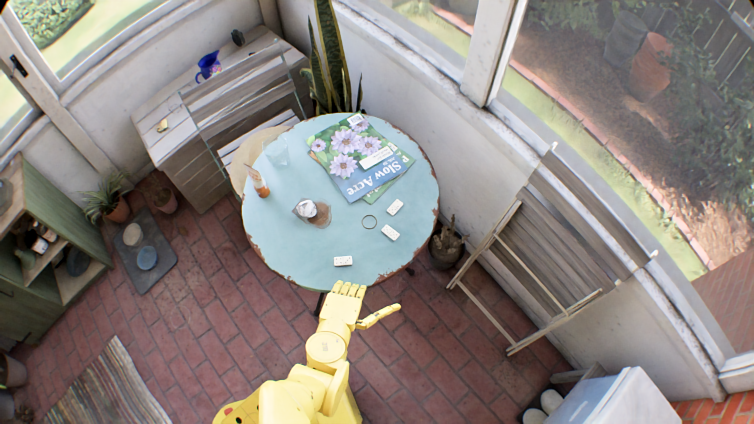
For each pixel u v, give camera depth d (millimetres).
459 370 1603
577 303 1101
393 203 1108
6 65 873
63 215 1426
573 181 921
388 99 1536
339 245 1067
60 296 1591
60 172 1474
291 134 1216
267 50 1260
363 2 1265
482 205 1464
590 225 938
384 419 1520
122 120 1608
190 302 1712
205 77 1517
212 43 1693
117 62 1329
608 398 890
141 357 1592
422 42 1176
